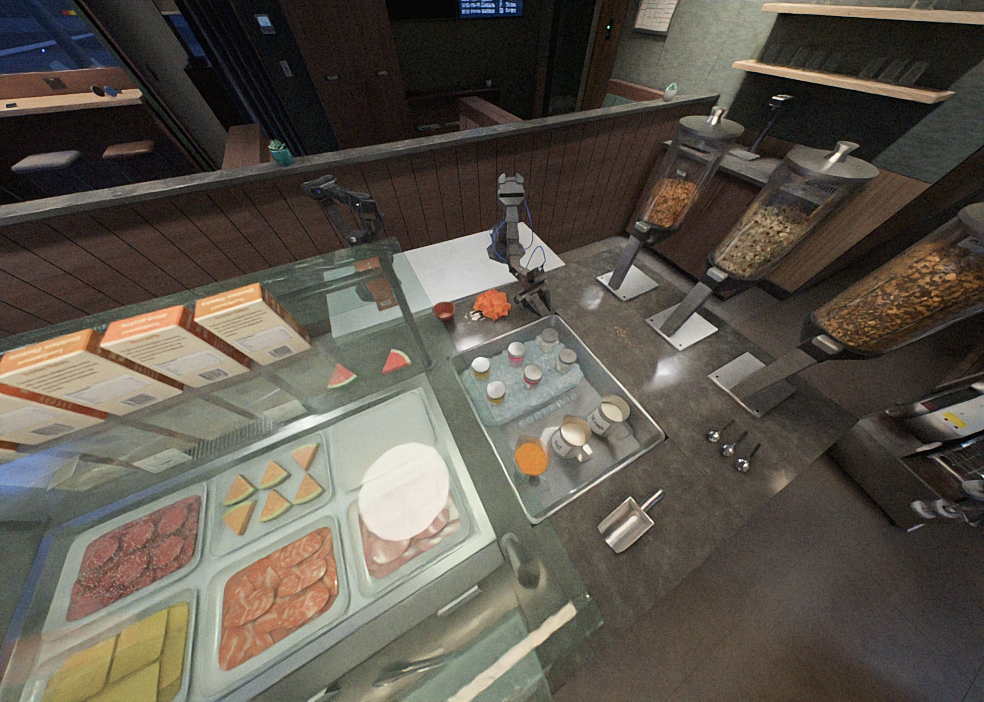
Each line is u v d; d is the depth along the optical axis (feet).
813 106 6.038
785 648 3.776
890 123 5.304
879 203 5.776
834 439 2.523
